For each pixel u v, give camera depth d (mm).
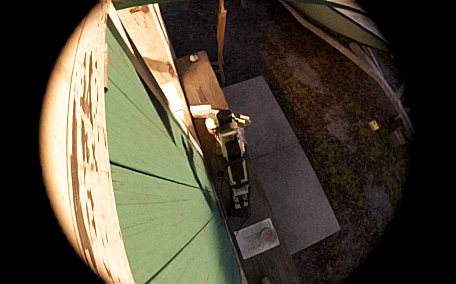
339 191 1948
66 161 89
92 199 100
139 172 215
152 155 269
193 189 498
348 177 2002
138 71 348
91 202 98
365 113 2309
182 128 659
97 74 154
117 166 163
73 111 106
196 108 1192
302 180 2011
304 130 2236
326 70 2590
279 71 2587
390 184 1940
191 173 553
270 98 2418
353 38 1911
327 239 1767
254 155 2133
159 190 249
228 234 994
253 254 977
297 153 2129
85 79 131
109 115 176
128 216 150
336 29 1986
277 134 2224
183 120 1302
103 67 170
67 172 88
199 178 689
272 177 2034
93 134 123
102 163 124
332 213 1864
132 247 136
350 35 1904
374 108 2337
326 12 1890
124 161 178
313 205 1906
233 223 1044
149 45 1056
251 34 2896
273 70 2596
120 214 139
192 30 2974
